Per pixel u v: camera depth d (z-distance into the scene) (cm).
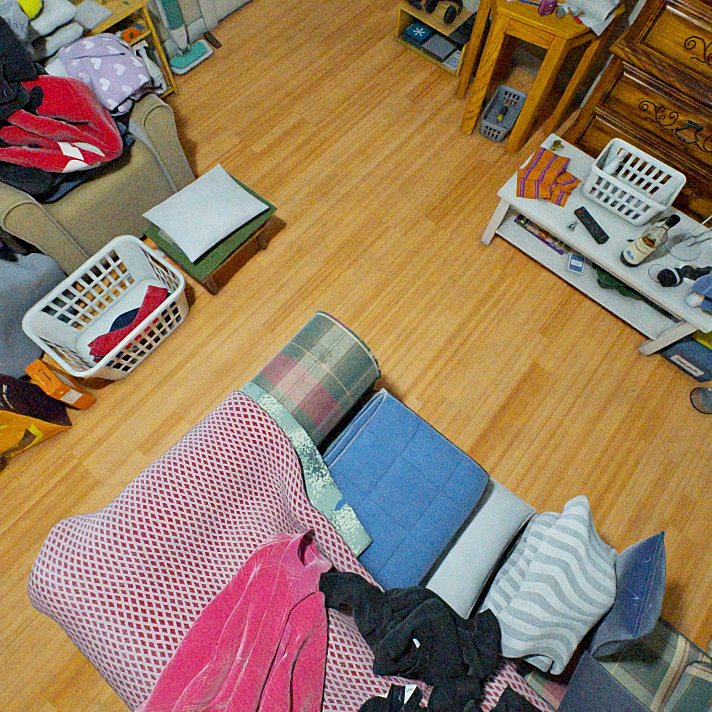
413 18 261.4
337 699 91.2
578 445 183.2
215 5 253.8
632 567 99.1
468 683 90.7
